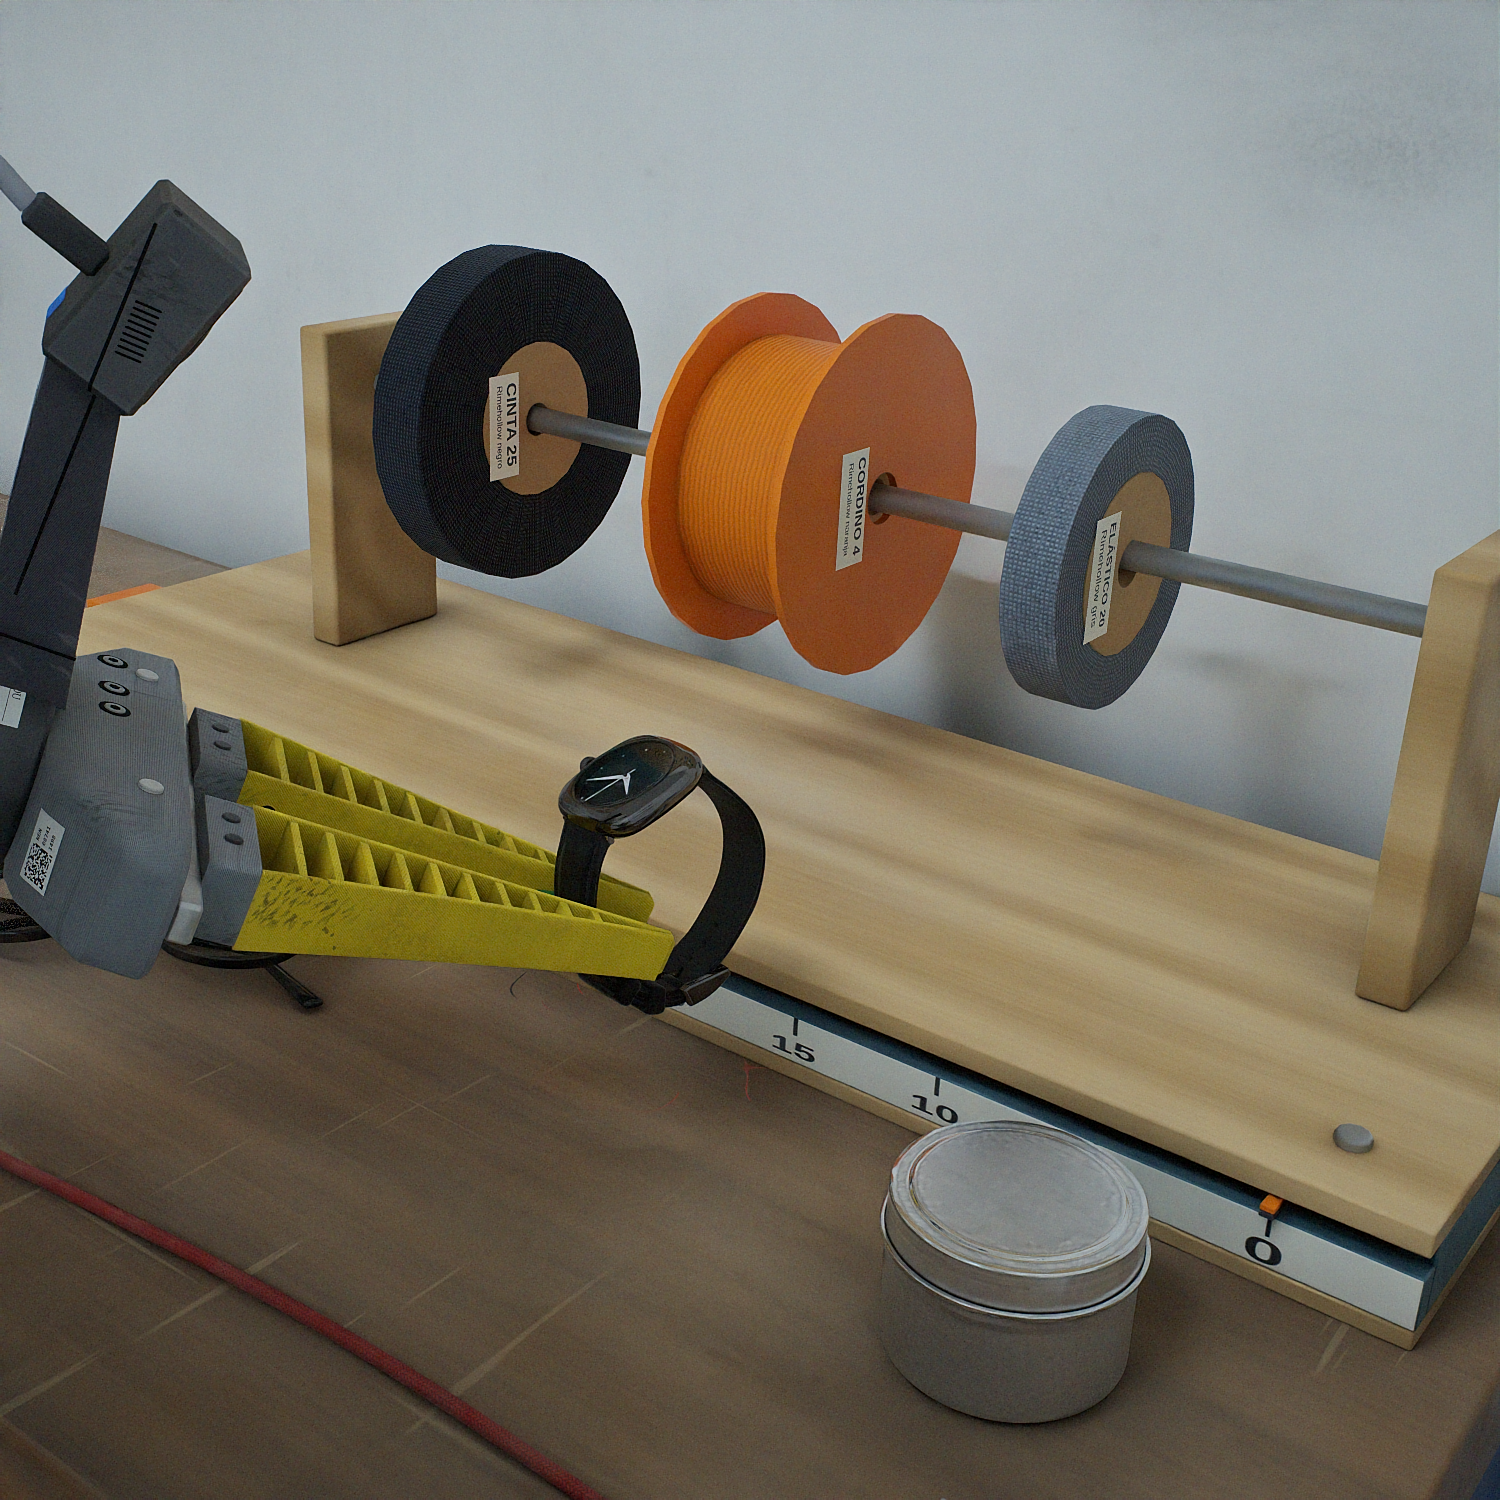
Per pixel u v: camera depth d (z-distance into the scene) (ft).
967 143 2.361
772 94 2.510
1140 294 2.280
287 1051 1.926
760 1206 1.721
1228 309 2.220
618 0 2.616
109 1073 1.877
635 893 1.726
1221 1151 1.633
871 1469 1.430
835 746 2.419
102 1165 1.738
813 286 2.555
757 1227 1.693
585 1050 1.951
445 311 2.300
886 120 2.420
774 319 2.208
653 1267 1.636
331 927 1.469
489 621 2.806
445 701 2.505
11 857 1.407
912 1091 1.824
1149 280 2.268
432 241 2.954
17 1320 1.543
